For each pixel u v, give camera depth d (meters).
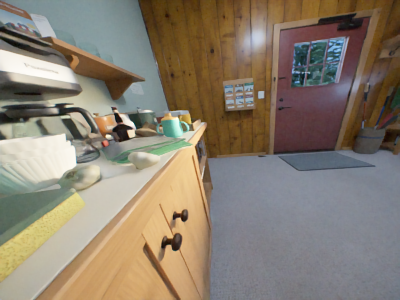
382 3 1.366
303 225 0.873
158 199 0.182
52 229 0.108
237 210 1.057
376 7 1.381
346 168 1.521
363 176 1.339
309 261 0.674
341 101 1.785
